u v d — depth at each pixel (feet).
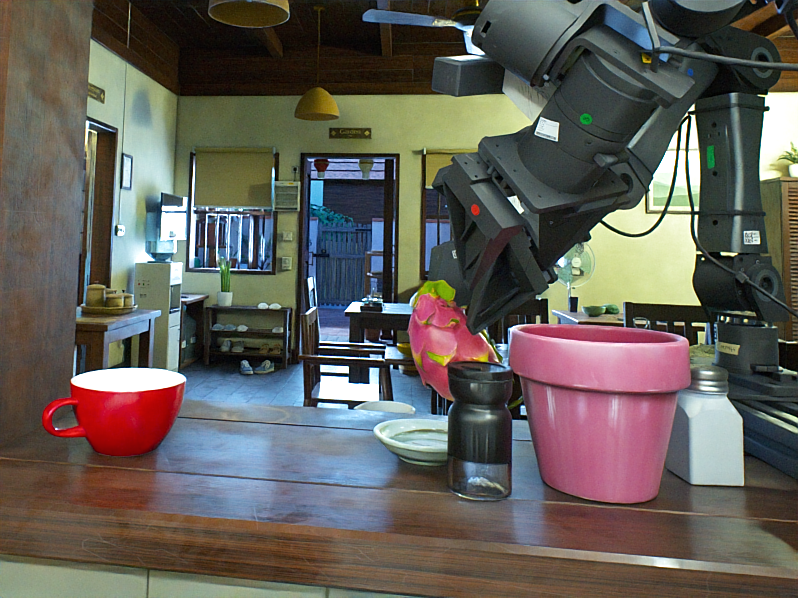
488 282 2.100
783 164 20.308
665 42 1.454
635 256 20.704
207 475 1.889
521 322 11.515
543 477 1.882
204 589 1.878
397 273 21.682
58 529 1.636
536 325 2.110
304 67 22.723
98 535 1.620
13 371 2.149
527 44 1.534
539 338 1.806
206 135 23.043
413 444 1.960
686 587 1.426
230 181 22.729
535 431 1.877
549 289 20.991
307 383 9.099
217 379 19.192
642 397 1.709
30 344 2.246
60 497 1.694
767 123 20.469
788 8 1.502
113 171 18.212
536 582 1.470
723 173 2.692
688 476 1.915
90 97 16.779
